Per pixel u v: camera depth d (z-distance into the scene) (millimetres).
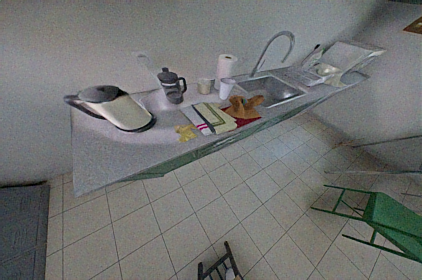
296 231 992
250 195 1129
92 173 372
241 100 606
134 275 753
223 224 967
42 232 807
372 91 1333
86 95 311
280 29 706
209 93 723
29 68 382
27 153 686
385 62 1167
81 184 350
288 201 1134
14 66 364
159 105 605
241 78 892
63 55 391
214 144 799
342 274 862
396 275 891
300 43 922
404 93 1173
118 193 1020
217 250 867
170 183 1117
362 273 877
